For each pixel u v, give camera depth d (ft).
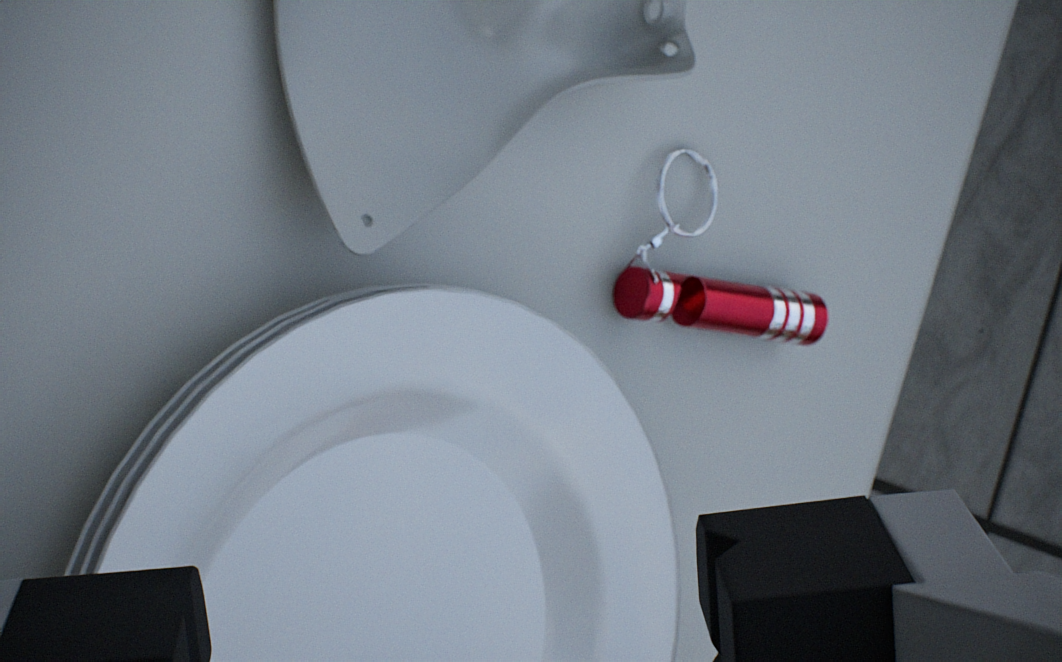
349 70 2.112
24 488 1.985
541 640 2.305
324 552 2.125
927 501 0.459
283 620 2.107
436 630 2.220
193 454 1.978
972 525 0.444
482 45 2.182
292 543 2.101
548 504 2.268
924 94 2.614
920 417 6.515
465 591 2.235
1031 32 6.575
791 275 2.524
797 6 2.471
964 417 6.633
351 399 2.082
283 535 2.094
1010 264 6.662
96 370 2.012
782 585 0.426
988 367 6.667
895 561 0.431
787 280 2.522
